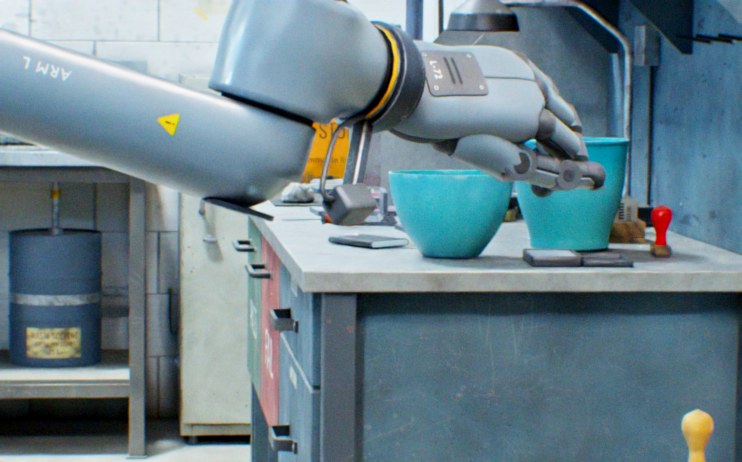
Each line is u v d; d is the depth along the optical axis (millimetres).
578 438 2976
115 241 6763
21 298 6341
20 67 1132
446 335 2940
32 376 6162
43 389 6111
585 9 3643
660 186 3632
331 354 2877
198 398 6334
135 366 6133
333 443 2888
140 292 6116
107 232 6758
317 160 6316
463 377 2948
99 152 1151
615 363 2973
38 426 6657
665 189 3598
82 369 6309
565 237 3148
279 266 3567
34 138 1153
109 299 6776
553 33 4018
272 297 3736
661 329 2977
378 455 2943
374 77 1189
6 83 1132
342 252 3118
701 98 3373
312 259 3008
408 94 1209
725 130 3236
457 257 3029
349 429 2889
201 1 6725
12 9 6660
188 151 1144
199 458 6170
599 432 2979
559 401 2968
